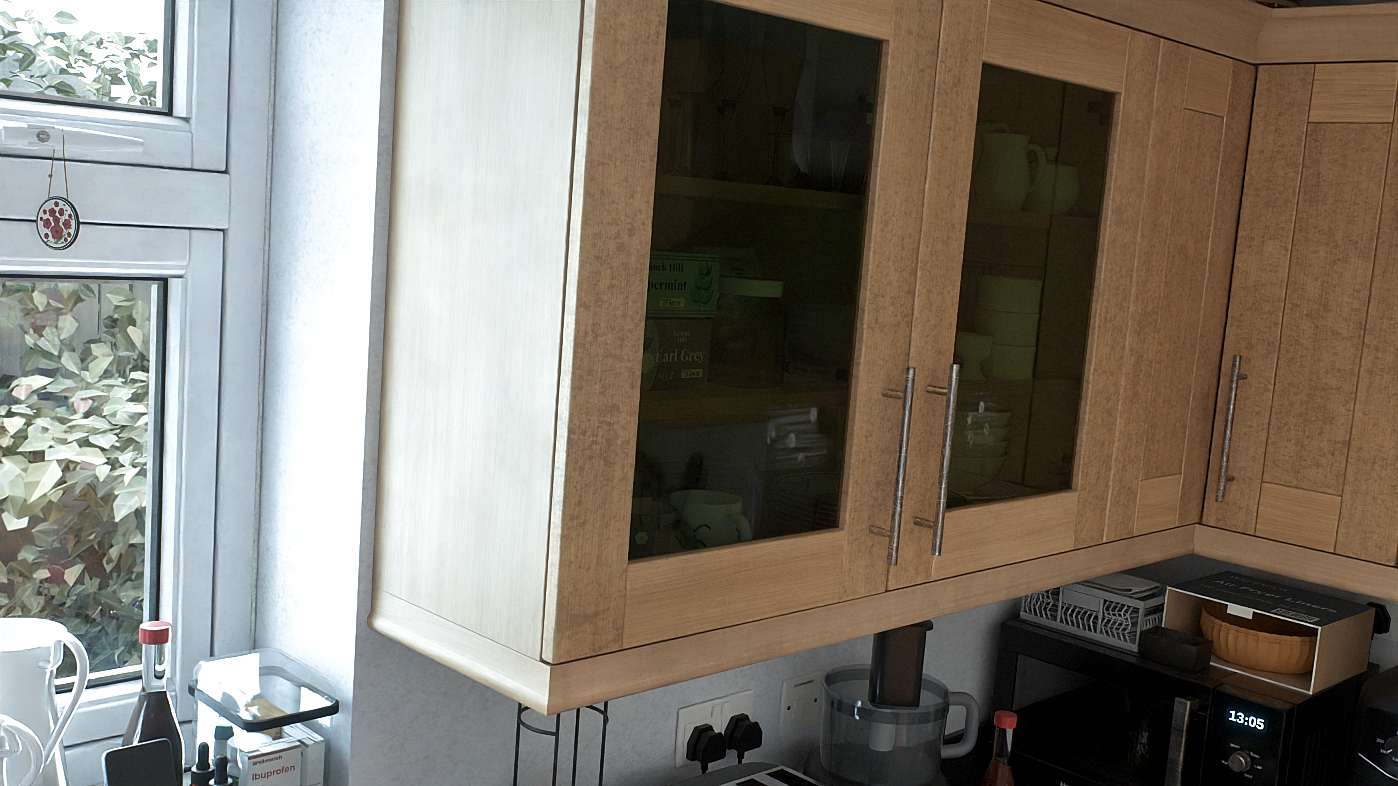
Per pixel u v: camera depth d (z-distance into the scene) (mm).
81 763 1553
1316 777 2137
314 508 1565
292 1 1560
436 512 1421
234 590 1653
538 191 1283
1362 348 2016
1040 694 2316
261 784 1469
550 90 1265
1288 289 2089
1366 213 2005
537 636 1308
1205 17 1976
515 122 1304
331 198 1514
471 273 1363
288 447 1603
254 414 1639
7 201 1415
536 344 1293
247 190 1593
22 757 1381
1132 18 1849
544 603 1300
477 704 1644
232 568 1648
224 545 1636
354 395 1495
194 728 1643
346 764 1534
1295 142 2073
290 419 1597
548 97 1267
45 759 1394
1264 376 2119
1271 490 2117
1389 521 1997
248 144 1586
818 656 2090
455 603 1402
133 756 1430
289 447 1601
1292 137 2076
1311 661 2159
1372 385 2007
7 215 1417
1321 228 2051
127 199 1499
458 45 1364
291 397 1593
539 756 1724
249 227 1601
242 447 1634
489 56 1329
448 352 1395
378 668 1538
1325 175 2044
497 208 1328
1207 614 2236
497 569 1349
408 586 1463
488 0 1327
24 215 1428
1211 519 2187
